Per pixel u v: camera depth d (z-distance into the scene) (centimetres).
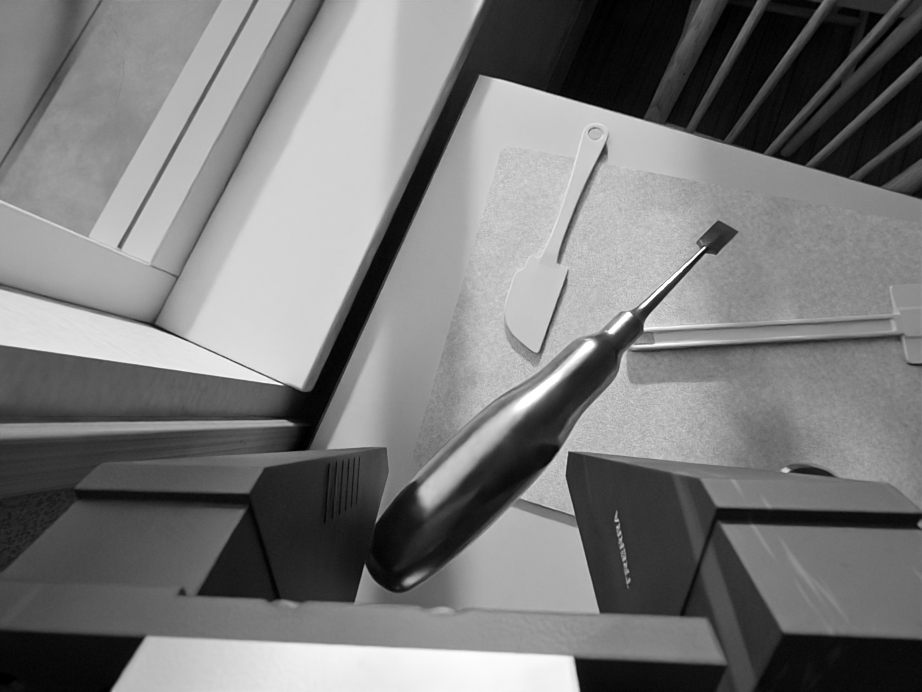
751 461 38.3
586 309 42.4
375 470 13.4
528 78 89.3
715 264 41.9
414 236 46.1
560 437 14.2
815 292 40.4
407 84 46.6
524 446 13.6
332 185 45.3
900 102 118.6
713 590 5.7
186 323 44.1
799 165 43.1
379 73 47.2
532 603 38.3
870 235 40.8
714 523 5.7
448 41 47.1
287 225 44.9
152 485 6.1
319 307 42.8
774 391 39.2
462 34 47.0
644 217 43.5
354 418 43.1
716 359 40.2
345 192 44.9
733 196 43.0
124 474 6.3
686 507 6.4
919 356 37.9
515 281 43.3
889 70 120.7
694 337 40.3
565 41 109.5
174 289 45.0
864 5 83.4
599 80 129.7
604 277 42.8
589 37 132.8
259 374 42.0
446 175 47.0
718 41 127.9
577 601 37.9
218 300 44.2
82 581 5.1
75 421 21.5
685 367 40.4
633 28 131.8
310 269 43.7
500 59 67.2
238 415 36.4
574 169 44.8
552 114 47.1
